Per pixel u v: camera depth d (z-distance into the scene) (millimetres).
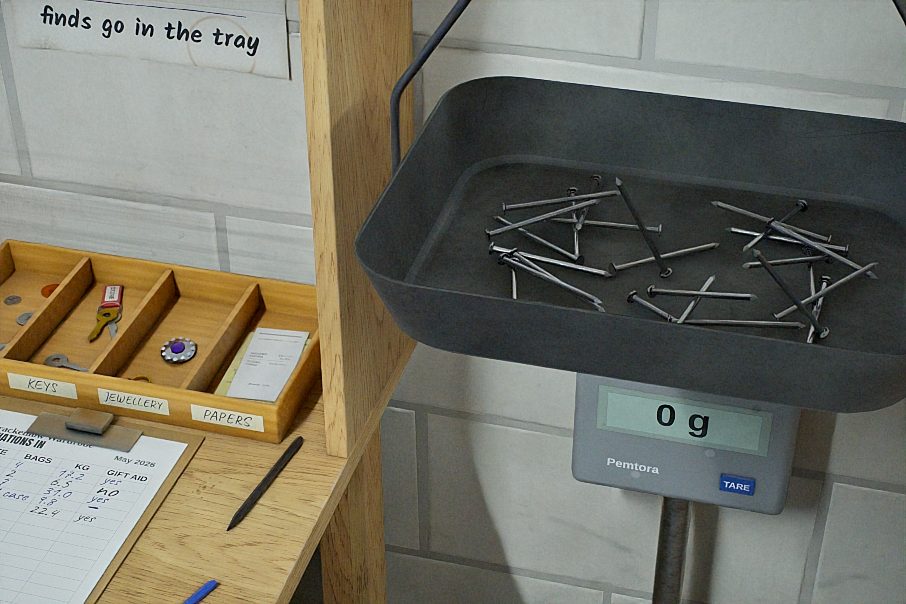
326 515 1424
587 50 1435
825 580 1713
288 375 1560
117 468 1450
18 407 1529
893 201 1131
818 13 1357
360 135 1351
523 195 1159
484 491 1776
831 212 1137
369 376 1498
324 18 1212
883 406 938
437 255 1090
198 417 1493
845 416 1584
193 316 1652
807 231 1095
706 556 1741
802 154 1145
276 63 1527
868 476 1618
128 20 1547
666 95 1159
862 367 898
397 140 1067
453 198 1148
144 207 1677
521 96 1187
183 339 1606
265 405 1464
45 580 1329
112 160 1654
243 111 1575
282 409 1476
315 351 1551
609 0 1401
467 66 1477
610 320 924
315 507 1411
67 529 1381
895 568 1677
